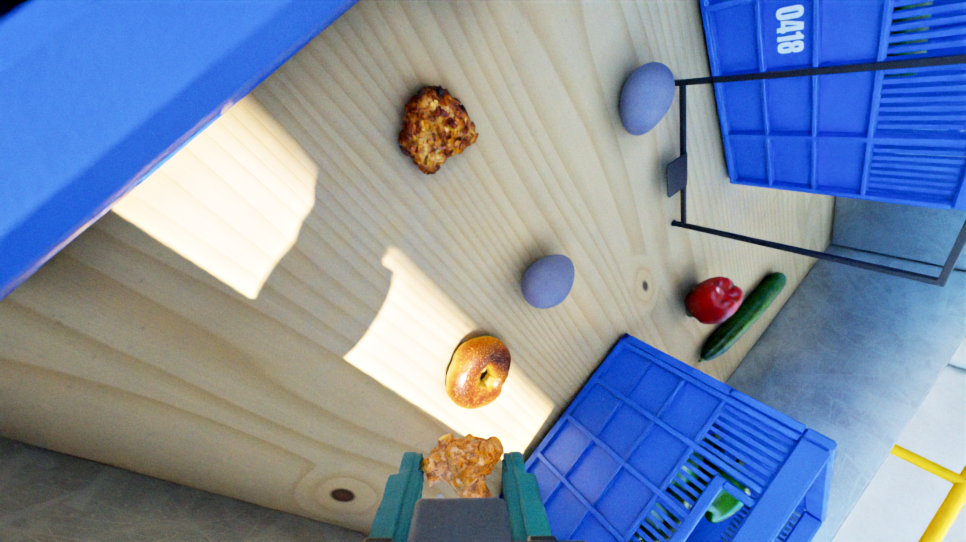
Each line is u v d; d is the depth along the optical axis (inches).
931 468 54.93
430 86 13.10
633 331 26.97
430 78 13.44
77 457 11.67
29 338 10.17
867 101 17.66
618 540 19.52
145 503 12.02
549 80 16.10
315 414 15.59
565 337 22.92
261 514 15.26
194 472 13.75
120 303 10.95
